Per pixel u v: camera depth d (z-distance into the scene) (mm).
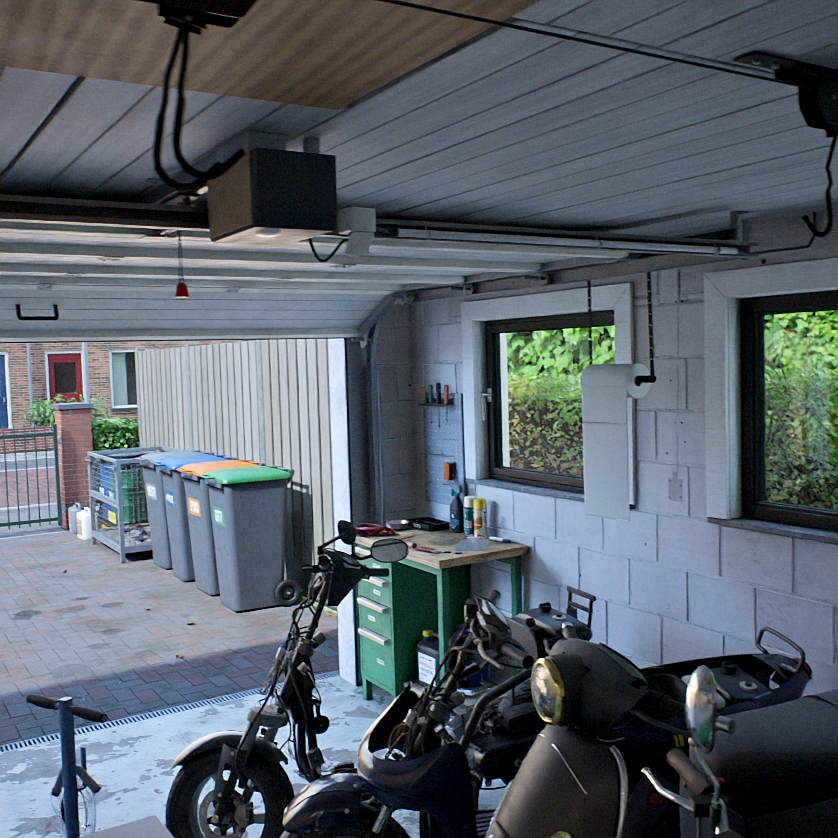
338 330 4952
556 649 2308
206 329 4568
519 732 3544
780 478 4735
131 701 5081
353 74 1457
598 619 4116
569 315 4251
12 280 3645
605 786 2053
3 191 2330
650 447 3790
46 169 2091
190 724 4724
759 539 3362
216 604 7097
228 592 6902
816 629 3185
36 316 3925
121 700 5100
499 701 4485
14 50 1303
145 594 7482
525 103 1667
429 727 2791
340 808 2728
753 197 2766
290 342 7251
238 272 3573
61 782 2936
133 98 1563
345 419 5132
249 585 6837
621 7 1221
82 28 1226
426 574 4778
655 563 3812
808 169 2354
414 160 2120
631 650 3952
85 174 2164
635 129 1888
